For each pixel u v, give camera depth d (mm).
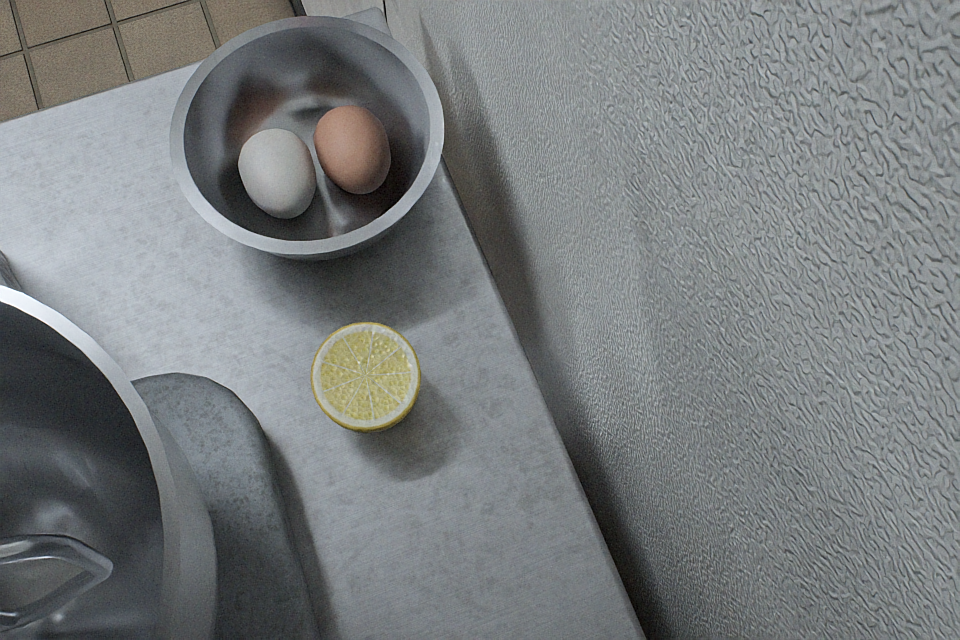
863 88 215
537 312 636
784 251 276
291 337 573
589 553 532
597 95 382
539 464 549
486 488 544
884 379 248
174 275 586
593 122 398
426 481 545
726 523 410
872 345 248
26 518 478
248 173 567
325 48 591
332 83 611
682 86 304
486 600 523
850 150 228
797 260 271
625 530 605
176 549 321
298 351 570
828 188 242
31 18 1725
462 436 554
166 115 624
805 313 277
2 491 474
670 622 572
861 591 304
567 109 425
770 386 318
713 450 394
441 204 604
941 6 183
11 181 607
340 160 568
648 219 375
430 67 704
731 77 271
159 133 619
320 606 522
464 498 542
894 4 195
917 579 267
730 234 307
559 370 631
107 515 474
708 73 284
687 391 400
